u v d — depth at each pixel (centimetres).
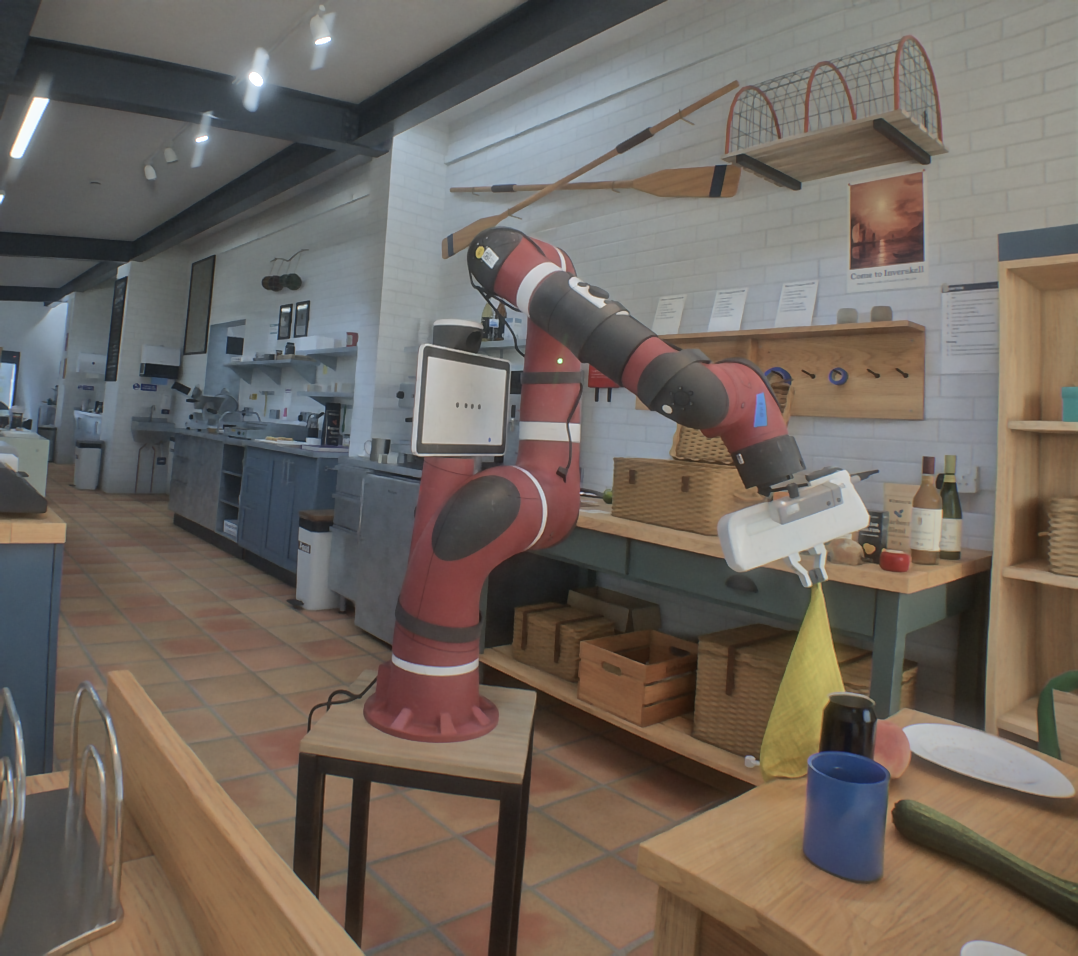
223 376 885.2
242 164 588.3
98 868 38.4
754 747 215.9
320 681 319.9
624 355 97.6
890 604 178.8
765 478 98.2
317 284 637.2
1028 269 194.8
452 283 475.7
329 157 488.6
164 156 562.4
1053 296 215.6
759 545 97.0
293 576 488.8
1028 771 93.3
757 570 209.0
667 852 72.8
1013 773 93.5
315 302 636.7
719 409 92.5
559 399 124.3
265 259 738.7
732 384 95.1
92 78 373.1
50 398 1376.7
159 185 648.0
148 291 915.7
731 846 74.0
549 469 121.5
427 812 216.7
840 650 227.2
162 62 388.5
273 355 657.8
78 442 902.2
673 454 287.6
